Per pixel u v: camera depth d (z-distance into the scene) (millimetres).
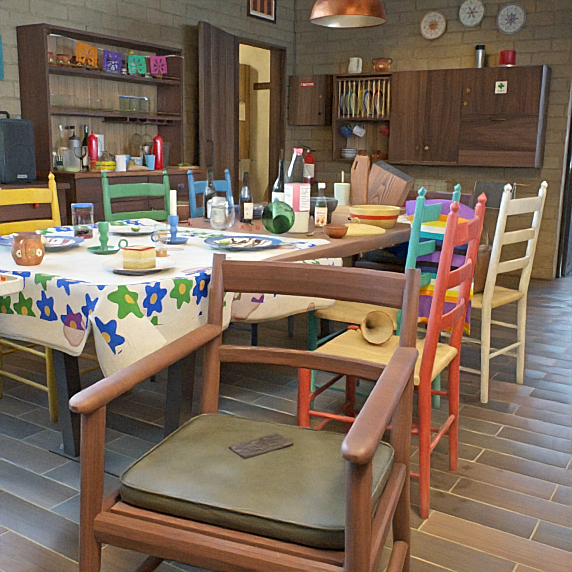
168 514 1325
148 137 5286
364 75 6274
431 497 2218
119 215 3466
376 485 1357
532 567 1858
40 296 1705
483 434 2711
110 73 4581
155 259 1917
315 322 2810
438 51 6121
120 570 1814
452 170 6221
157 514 1324
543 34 5634
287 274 1695
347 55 6598
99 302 1550
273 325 4284
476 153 5783
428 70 5892
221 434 1551
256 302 2055
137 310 1575
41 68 4164
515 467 2436
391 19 6307
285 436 1550
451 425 2371
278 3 6564
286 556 1198
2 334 1821
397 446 1562
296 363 1700
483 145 5741
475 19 5897
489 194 5992
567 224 5942
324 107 6660
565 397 3129
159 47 4937
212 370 1725
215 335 1696
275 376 3346
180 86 5173
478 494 2242
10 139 3915
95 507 1316
